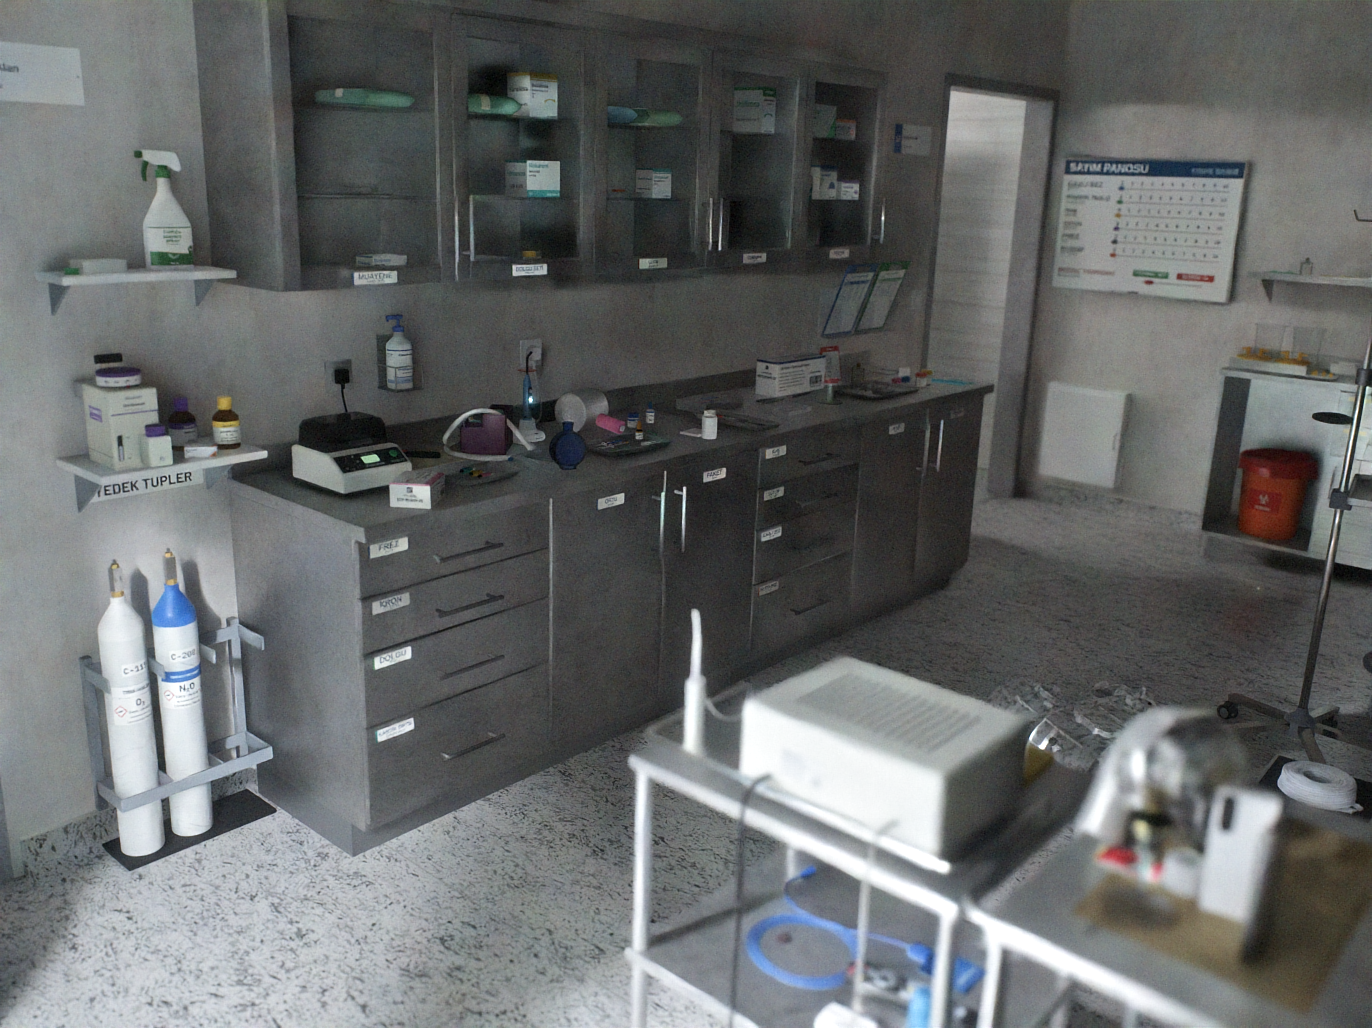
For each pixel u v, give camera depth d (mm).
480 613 3062
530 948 2686
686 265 3763
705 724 1918
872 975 1809
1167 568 5492
